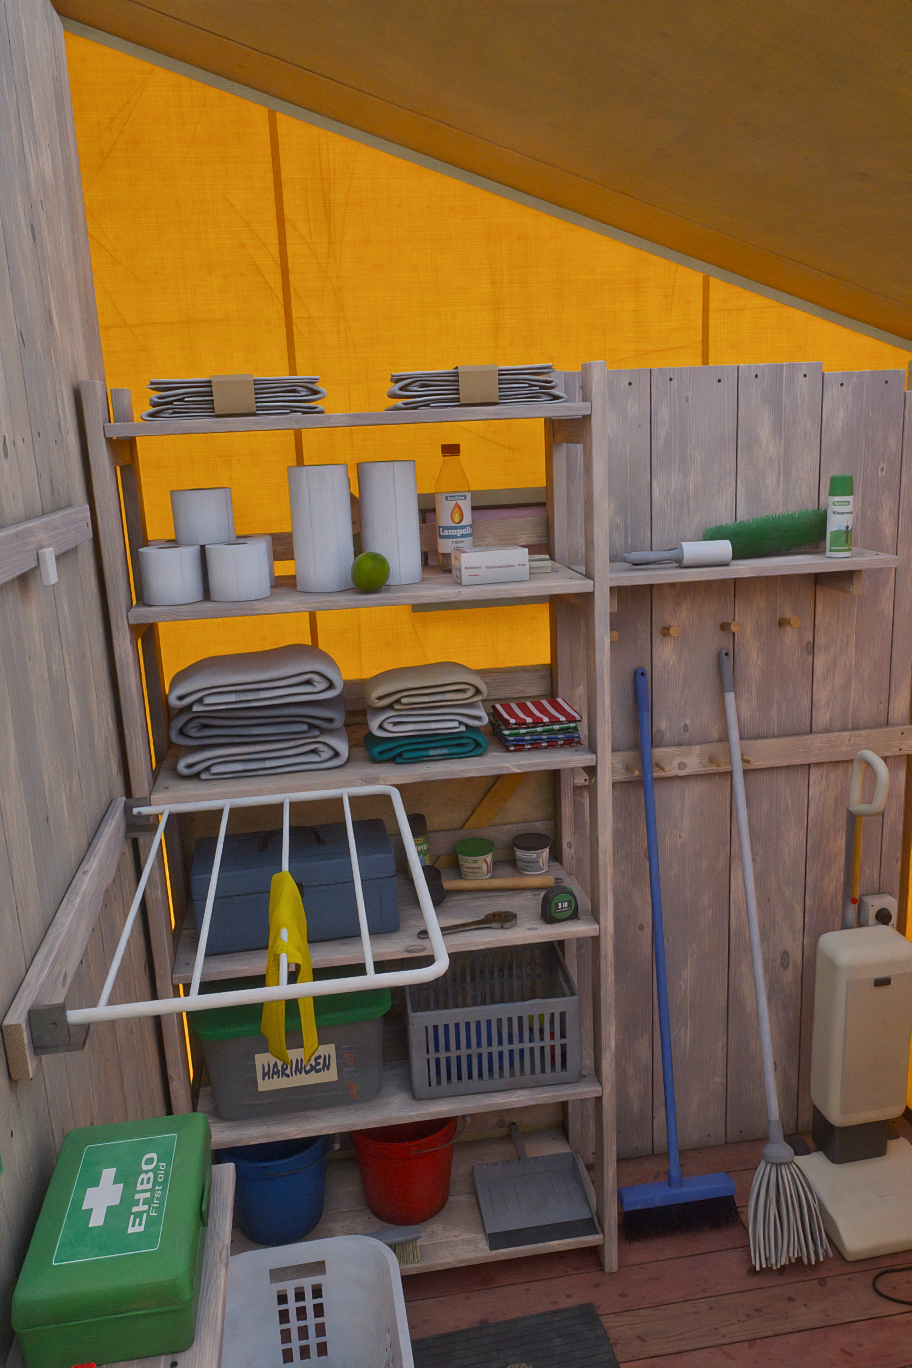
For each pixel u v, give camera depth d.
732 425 2.292
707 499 2.322
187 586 1.903
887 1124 2.514
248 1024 2.096
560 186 2.066
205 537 1.942
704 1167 2.647
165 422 1.782
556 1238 2.303
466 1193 2.457
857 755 2.354
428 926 1.317
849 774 2.534
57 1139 1.297
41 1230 1.088
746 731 2.465
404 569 2.009
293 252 2.151
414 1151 2.260
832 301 2.270
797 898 2.590
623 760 2.410
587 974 2.549
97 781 1.700
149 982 2.016
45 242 1.640
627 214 2.110
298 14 1.552
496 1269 2.358
